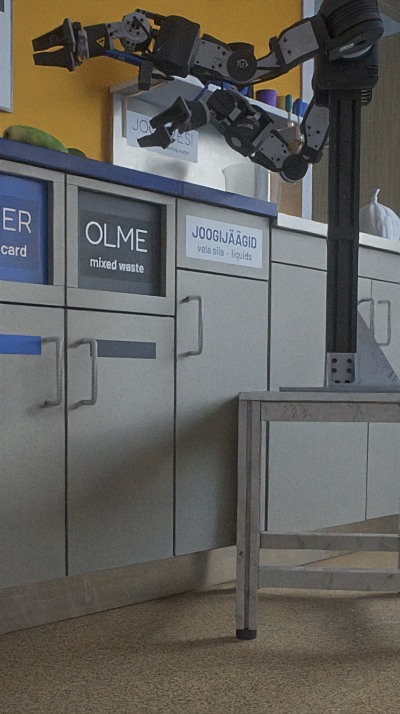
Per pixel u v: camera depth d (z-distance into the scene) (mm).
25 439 1628
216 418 2000
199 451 1968
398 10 3614
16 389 1606
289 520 2224
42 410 1651
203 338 1951
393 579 1621
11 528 1620
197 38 1620
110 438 1777
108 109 2480
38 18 2288
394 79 3858
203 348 1953
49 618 1761
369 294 2413
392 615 1846
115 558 1810
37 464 1652
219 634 1701
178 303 1888
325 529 2427
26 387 1622
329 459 2330
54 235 1642
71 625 1757
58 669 1483
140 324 1813
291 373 2187
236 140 1923
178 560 2017
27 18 2264
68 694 1363
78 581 1809
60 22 2339
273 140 1906
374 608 1905
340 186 1750
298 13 3058
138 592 1933
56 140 1671
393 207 3907
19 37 2251
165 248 1852
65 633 1700
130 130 2509
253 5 2887
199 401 1956
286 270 2145
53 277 1648
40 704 1318
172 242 1862
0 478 1595
